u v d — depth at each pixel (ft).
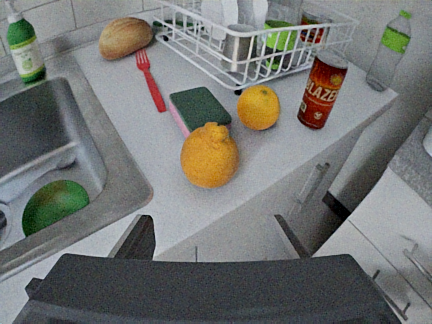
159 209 0.957
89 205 0.930
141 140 1.186
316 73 1.112
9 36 1.218
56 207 1.526
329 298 0.177
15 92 1.428
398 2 2.000
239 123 1.309
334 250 2.153
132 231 0.364
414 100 2.391
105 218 0.896
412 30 2.034
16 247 0.770
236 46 1.398
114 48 1.607
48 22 1.610
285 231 0.369
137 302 0.176
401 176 1.292
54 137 1.847
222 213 0.966
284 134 1.281
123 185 1.005
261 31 1.166
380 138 3.021
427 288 1.363
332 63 1.061
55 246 0.797
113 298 0.177
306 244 3.910
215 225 0.979
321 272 0.209
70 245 0.821
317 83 1.134
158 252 0.846
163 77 1.564
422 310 1.438
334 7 2.693
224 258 1.960
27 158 1.767
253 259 2.823
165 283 0.200
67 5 1.620
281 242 0.345
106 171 1.107
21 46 1.297
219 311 0.172
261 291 0.192
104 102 1.369
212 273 0.214
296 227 3.248
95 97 1.381
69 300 0.167
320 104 1.197
